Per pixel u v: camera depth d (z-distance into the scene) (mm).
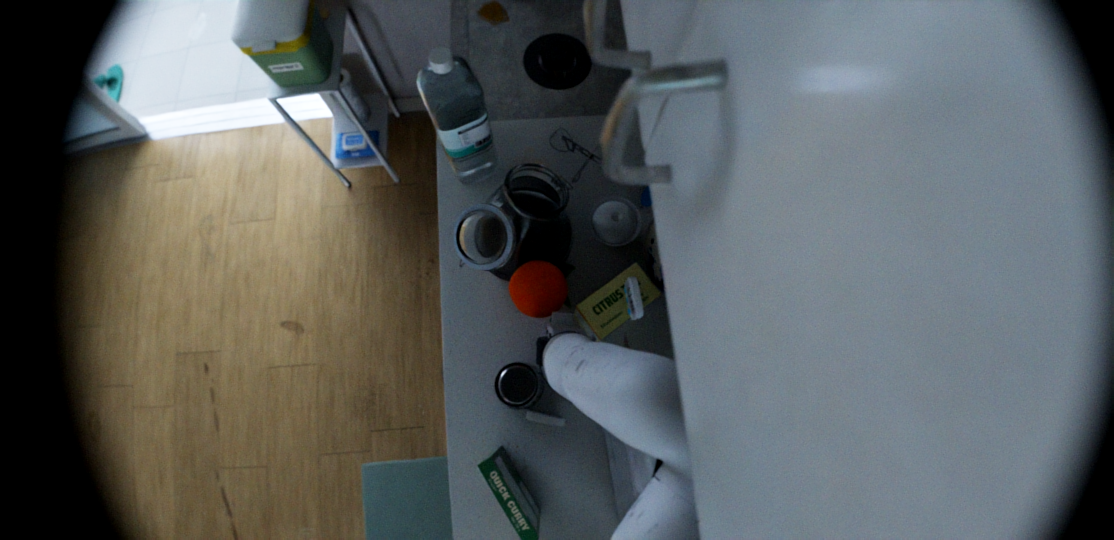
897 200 105
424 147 1879
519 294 768
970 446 88
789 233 156
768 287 174
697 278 253
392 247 1767
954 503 92
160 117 1826
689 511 359
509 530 777
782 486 173
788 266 159
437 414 1631
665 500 370
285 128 1856
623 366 387
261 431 1564
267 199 1775
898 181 104
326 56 1230
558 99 1029
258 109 1866
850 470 130
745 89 177
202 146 1809
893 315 110
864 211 118
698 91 227
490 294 875
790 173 152
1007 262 78
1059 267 67
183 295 1655
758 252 180
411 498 1552
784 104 151
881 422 116
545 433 821
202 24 1959
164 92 1859
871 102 110
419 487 1563
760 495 193
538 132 966
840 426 135
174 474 1494
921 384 102
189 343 1614
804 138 142
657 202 321
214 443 1537
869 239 117
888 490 114
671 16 255
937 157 92
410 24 1472
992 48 75
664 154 295
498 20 1070
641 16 317
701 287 248
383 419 1612
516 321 866
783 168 156
